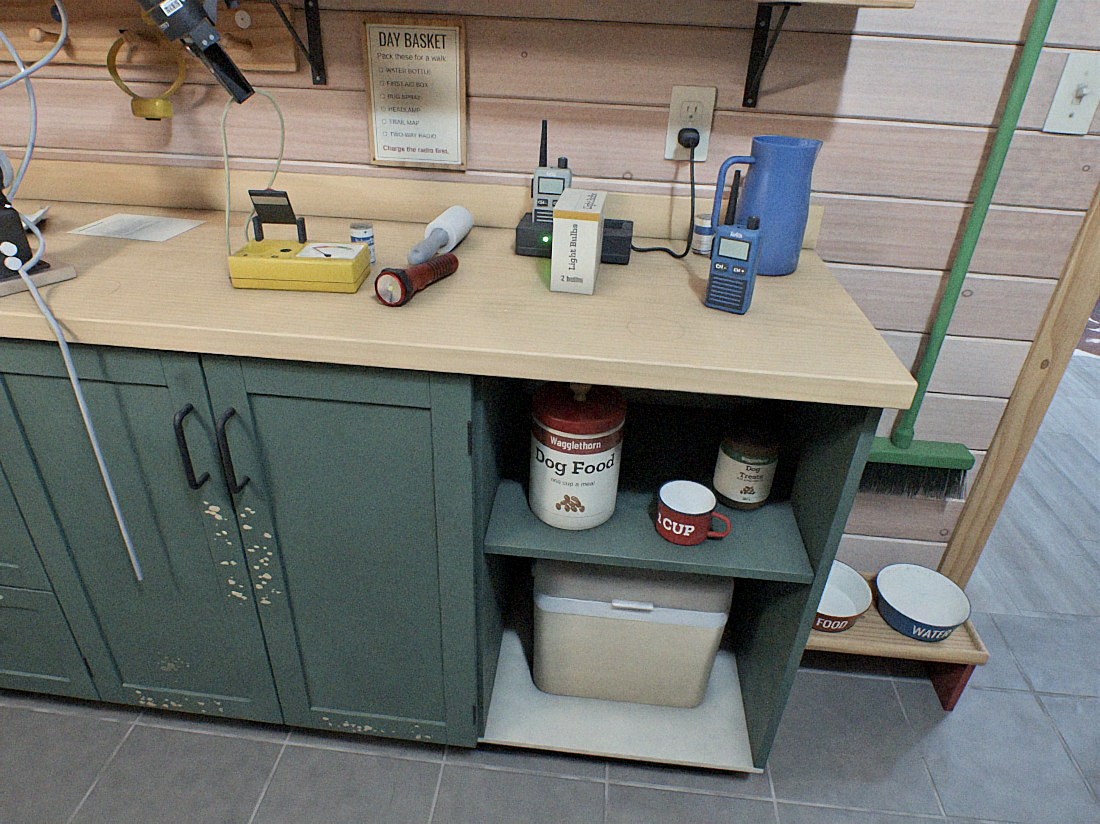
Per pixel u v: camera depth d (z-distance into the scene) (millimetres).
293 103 1201
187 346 860
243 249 963
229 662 1194
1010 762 1349
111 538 1074
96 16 1140
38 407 962
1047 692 1495
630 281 1041
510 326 881
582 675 1296
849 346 869
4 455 1003
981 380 1326
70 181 1290
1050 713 1449
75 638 1201
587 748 1239
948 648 1379
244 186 1263
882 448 1343
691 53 1104
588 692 1319
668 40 1098
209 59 854
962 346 1297
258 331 842
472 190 1227
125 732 1335
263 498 993
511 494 1131
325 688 1202
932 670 1509
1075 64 1051
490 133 1194
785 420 1210
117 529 1063
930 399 1356
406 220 1265
